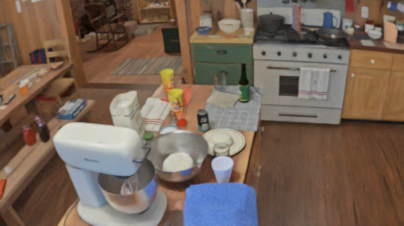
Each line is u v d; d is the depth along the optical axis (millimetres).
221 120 1559
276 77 2837
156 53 5338
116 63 5110
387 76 2534
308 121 2984
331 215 1998
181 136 1294
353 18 2932
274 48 2698
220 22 2994
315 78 2682
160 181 1205
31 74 2972
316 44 2613
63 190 2467
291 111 2978
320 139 2812
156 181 978
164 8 7302
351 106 2810
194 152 1282
